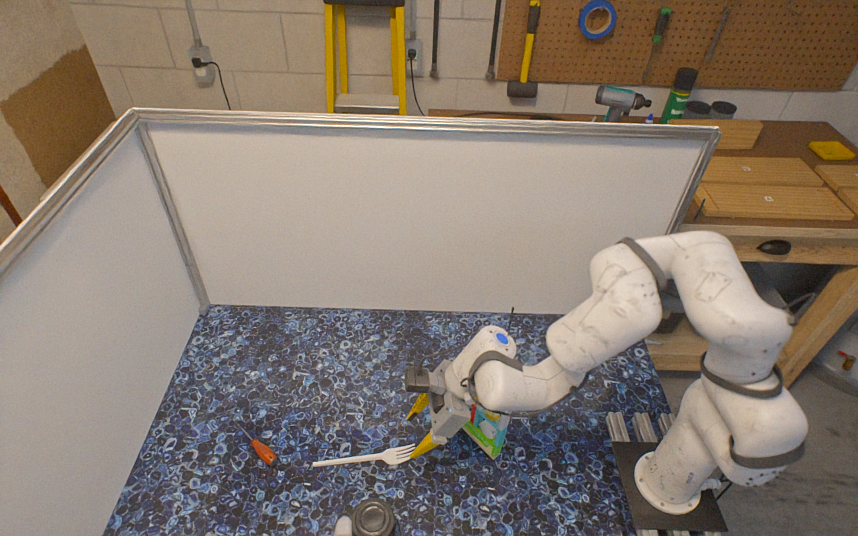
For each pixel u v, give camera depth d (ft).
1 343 2.442
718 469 6.233
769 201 5.074
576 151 3.644
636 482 3.489
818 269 8.130
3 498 2.492
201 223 4.105
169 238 4.036
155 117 3.437
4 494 2.497
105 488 3.291
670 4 5.533
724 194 5.141
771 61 5.920
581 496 3.542
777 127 6.335
